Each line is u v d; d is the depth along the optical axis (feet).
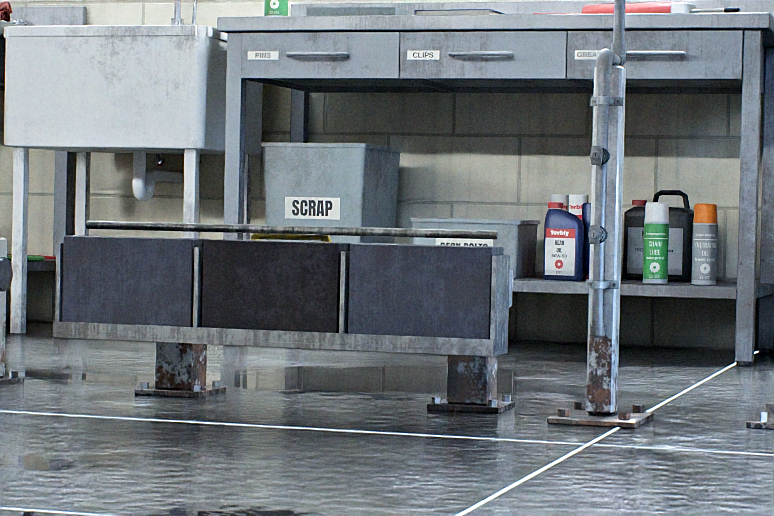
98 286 11.965
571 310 19.012
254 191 19.940
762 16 16.373
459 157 19.313
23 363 15.122
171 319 11.829
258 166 19.924
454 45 17.187
